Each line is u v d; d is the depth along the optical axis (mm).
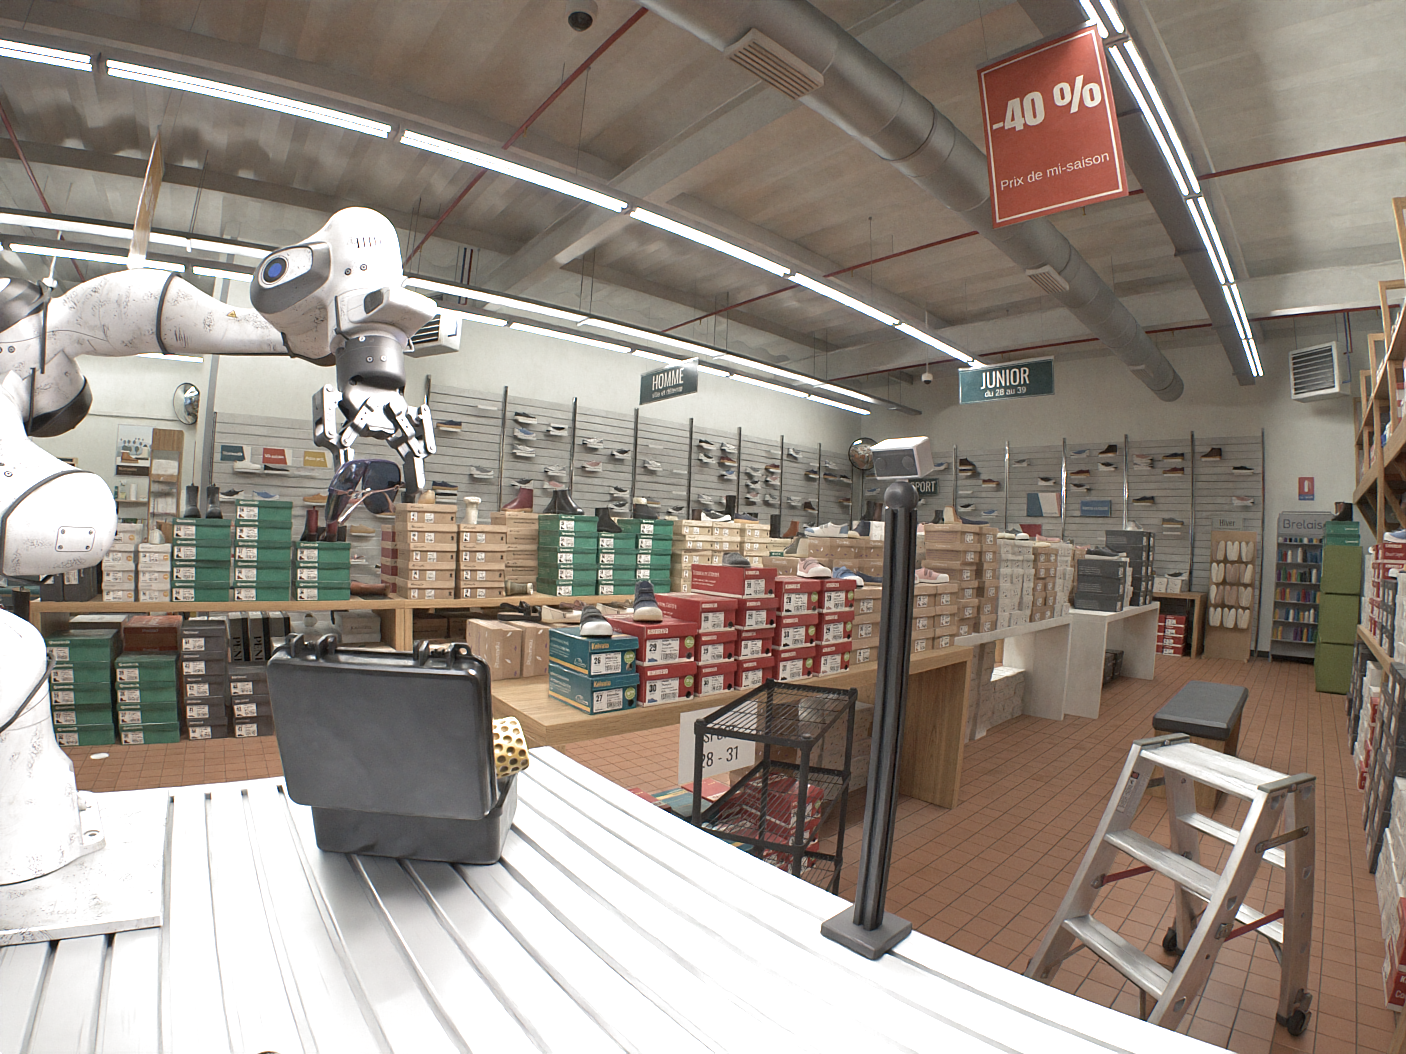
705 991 439
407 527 3931
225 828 601
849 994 434
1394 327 3368
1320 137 3128
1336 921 1527
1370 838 1864
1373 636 2937
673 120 4204
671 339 7202
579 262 6771
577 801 806
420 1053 342
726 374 8209
